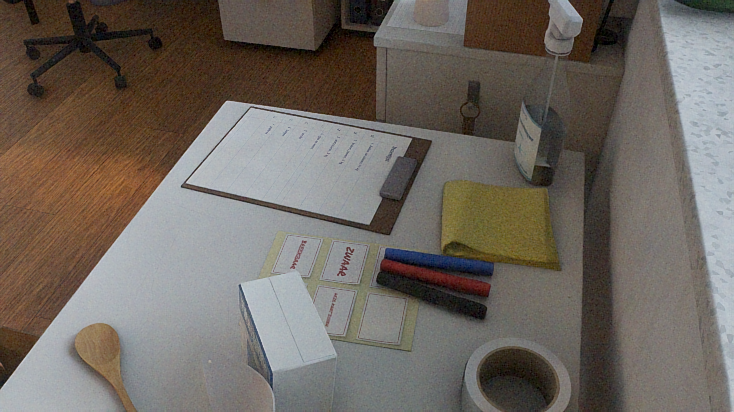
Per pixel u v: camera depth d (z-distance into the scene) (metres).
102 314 0.755
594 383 0.815
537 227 0.855
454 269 0.799
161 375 0.692
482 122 1.127
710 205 0.412
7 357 1.132
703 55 0.565
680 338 0.501
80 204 2.048
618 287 0.773
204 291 0.783
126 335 0.732
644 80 0.825
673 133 0.493
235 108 1.089
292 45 2.733
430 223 0.875
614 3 0.975
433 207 0.899
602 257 0.920
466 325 0.744
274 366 0.542
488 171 0.960
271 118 1.059
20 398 0.668
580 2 0.948
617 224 0.849
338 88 2.578
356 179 0.939
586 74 1.021
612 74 1.005
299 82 2.614
